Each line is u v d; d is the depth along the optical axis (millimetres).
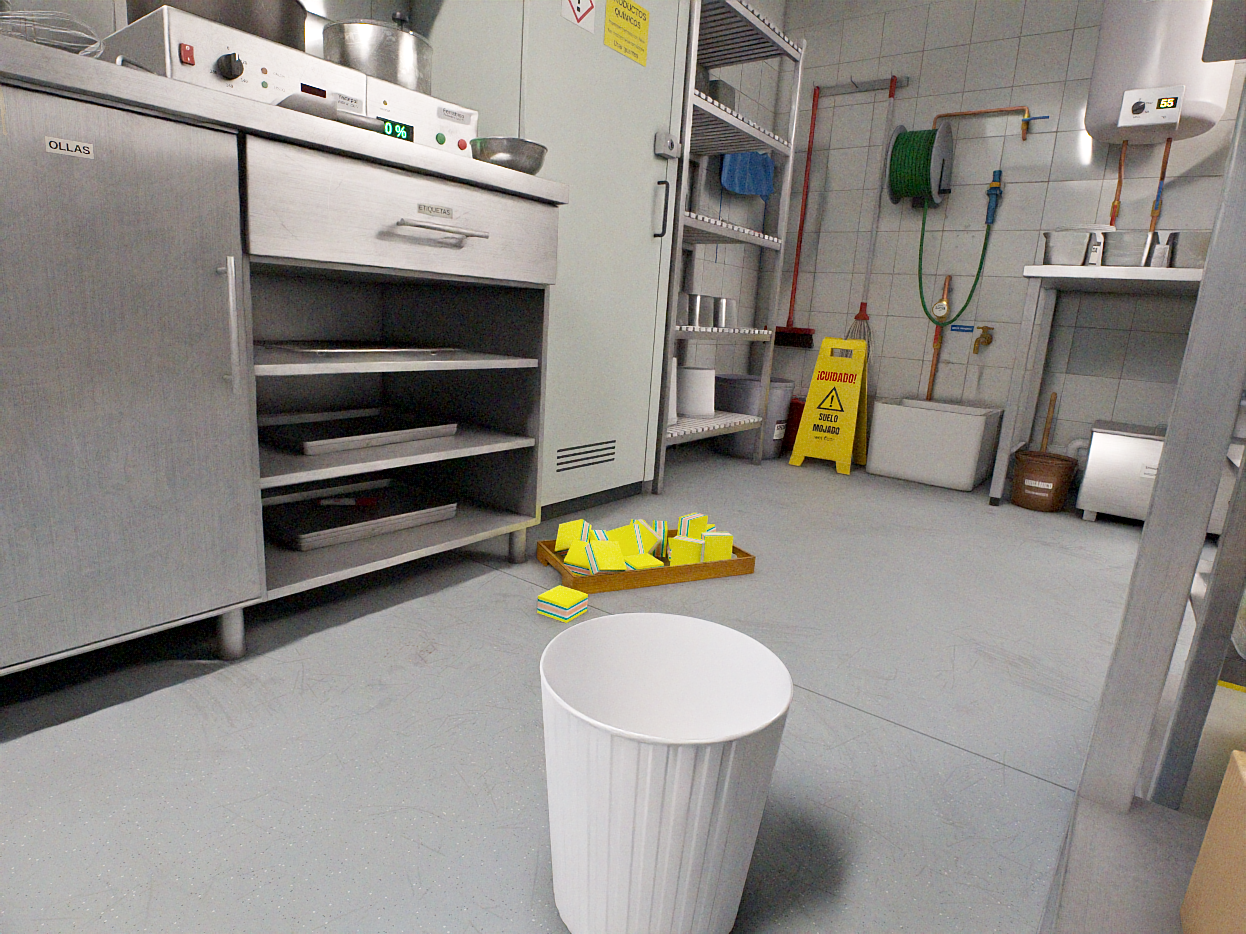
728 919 685
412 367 1356
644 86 2017
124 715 1005
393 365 1321
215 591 1099
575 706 788
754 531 2121
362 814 847
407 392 1962
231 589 1119
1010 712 1174
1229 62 2291
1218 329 513
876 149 3338
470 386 1793
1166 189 2688
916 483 2952
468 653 1264
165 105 897
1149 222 2737
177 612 1057
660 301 2287
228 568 1109
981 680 1280
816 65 3453
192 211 971
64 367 886
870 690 1222
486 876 767
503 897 740
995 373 3162
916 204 3251
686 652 819
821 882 787
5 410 845
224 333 1037
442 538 1520
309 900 718
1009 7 2917
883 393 3486
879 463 3058
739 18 2450
